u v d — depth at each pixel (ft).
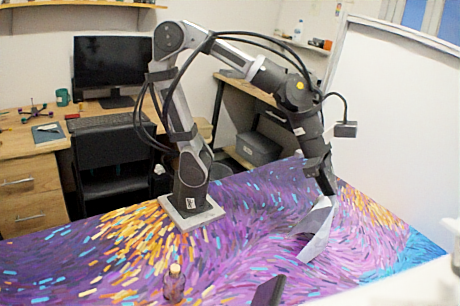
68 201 5.454
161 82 1.544
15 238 1.419
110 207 5.629
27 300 1.083
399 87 2.248
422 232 2.246
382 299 0.336
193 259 1.675
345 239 2.070
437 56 1.843
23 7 3.274
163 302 1.345
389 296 0.399
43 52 3.955
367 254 1.928
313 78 5.911
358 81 2.608
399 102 2.283
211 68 6.515
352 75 2.649
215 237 1.893
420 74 2.034
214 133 7.366
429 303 0.308
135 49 4.540
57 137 3.311
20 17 3.334
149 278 1.471
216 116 7.081
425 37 1.826
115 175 4.308
